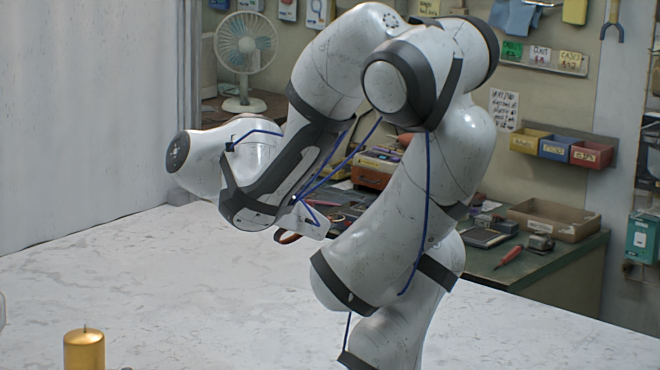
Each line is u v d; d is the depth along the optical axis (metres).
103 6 2.916
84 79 2.917
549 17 3.399
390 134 3.793
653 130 3.206
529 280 3.087
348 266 1.817
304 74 1.823
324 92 1.811
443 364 2.404
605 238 3.383
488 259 3.156
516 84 3.502
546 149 3.400
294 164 1.871
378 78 1.661
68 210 2.968
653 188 3.238
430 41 1.681
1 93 2.743
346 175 3.711
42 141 2.867
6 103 2.759
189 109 3.146
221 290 2.700
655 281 3.381
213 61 3.865
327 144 1.850
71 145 2.934
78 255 2.860
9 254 2.851
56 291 2.665
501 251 3.212
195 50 3.125
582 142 3.401
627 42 3.283
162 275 2.766
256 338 2.482
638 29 3.258
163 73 3.120
